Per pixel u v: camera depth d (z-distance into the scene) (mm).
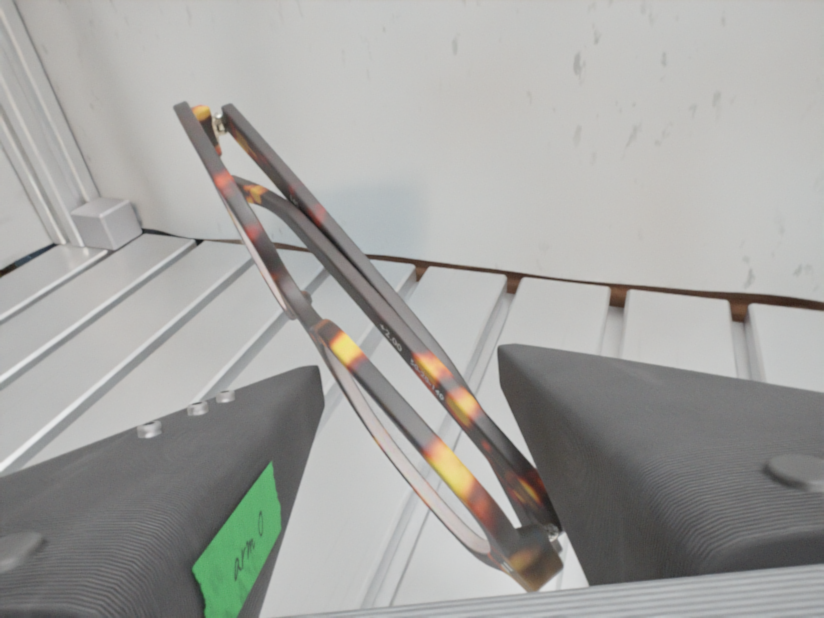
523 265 304
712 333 250
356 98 286
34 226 389
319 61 281
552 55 239
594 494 52
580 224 277
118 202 380
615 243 277
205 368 264
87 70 342
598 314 269
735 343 260
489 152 276
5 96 330
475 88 261
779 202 244
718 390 60
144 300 322
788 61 213
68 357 283
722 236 259
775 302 429
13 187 372
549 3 228
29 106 341
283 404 81
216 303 312
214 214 369
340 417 229
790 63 214
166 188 368
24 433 239
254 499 61
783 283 264
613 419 54
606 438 51
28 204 382
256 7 276
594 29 227
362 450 213
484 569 170
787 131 227
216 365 265
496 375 241
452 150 283
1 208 369
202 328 292
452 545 177
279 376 101
